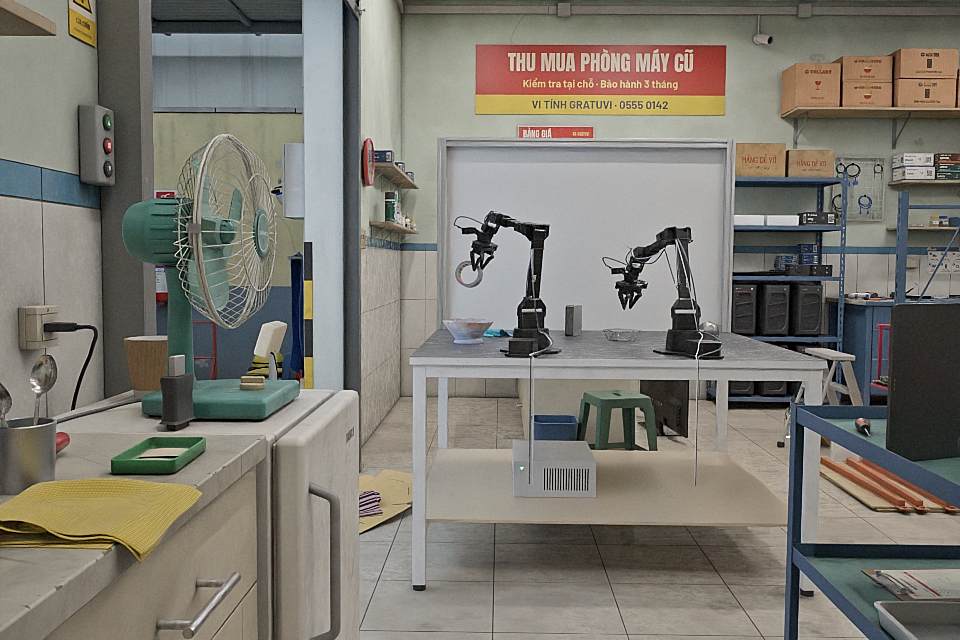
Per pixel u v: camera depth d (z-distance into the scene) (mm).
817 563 1782
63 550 708
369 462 4610
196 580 951
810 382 2740
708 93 6705
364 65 4950
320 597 1334
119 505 823
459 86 6738
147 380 1543
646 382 5881
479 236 3219
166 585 865
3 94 1368
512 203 3893
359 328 4336
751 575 2971
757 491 3210
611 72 6707
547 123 6745
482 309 3926
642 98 6715
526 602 2718
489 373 2756
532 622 2566
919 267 6772
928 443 1419
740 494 3166
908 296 6492
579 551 3205
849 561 1796
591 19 6690
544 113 6734
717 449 3895
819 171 6347
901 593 1611
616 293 3911
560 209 3891
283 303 6866
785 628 1835
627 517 2866
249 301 1392
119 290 1710
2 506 784
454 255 3913
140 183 1696
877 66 6387
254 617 1179
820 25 6666
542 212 3894
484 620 2578
